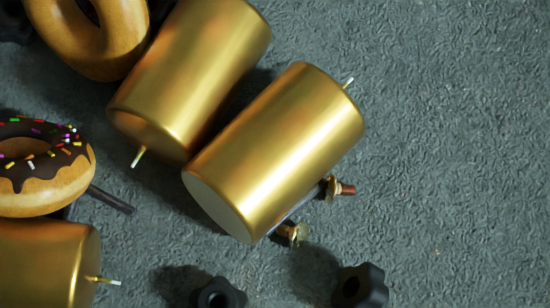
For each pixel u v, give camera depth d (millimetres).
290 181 844
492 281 873
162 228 890
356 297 839
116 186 901
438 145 910
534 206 892
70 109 923
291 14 949
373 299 834
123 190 900
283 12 950
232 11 876
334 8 950
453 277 875
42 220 834
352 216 891
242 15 878
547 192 896
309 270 878
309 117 847
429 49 937
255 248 884
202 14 874
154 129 850
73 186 828
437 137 912
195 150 868
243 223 834
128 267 880
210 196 848
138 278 877
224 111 884
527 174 901
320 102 850
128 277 877
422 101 922
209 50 866
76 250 815
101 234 889
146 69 865
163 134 850
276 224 875
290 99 851
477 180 900
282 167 839
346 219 891
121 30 873
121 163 908
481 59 934
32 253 813
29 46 942
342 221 890
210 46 867
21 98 927
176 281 876
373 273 843
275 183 838
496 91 924
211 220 891
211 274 877
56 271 810
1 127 873
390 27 944
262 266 879
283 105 850
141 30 880
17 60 938
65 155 831
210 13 874
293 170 843
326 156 856
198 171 838
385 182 900
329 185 884
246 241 864
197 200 883
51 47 915
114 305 870
